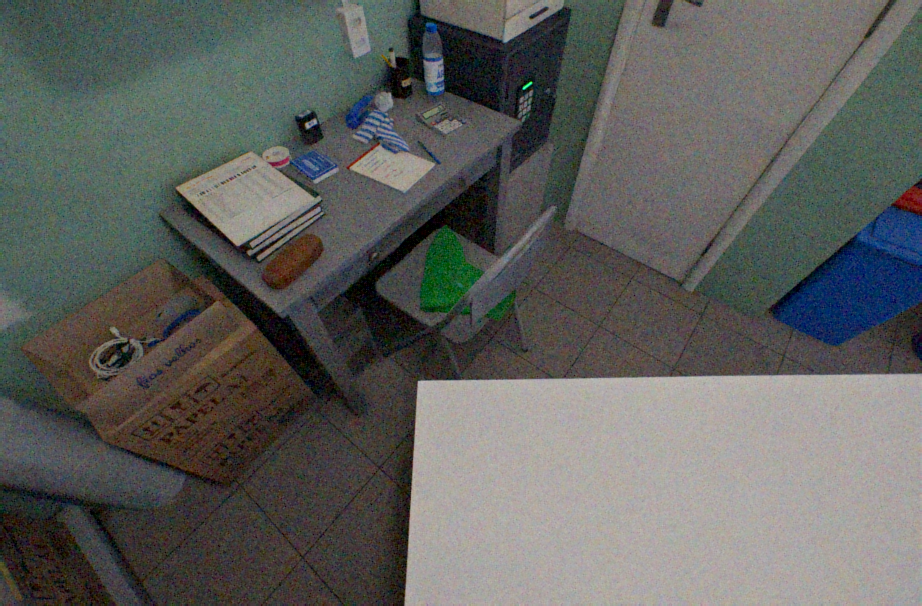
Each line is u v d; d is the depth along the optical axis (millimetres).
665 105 1367
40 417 908
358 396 1358
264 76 1050
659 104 1377
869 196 1195
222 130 1035
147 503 1247
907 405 694
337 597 1148
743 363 1586
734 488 615
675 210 1600
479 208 1698
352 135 1204
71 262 924
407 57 1400
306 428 1435
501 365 1583
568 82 1531
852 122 1111
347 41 1162
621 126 1511
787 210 1351
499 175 1360
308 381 1543
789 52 1093
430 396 704
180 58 891
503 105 1306
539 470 631
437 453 646
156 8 820
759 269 1548
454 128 1201
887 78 1018
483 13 1150
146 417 930
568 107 1600
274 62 1052
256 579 1174
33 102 751
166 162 971
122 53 814
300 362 1591
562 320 1707
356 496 1304
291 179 976
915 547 571
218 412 1106
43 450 901
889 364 1584
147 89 873
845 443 656
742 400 698
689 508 599
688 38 1208
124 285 989
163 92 898
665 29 1228
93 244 940
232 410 1146
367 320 1708
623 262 1899
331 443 1404
